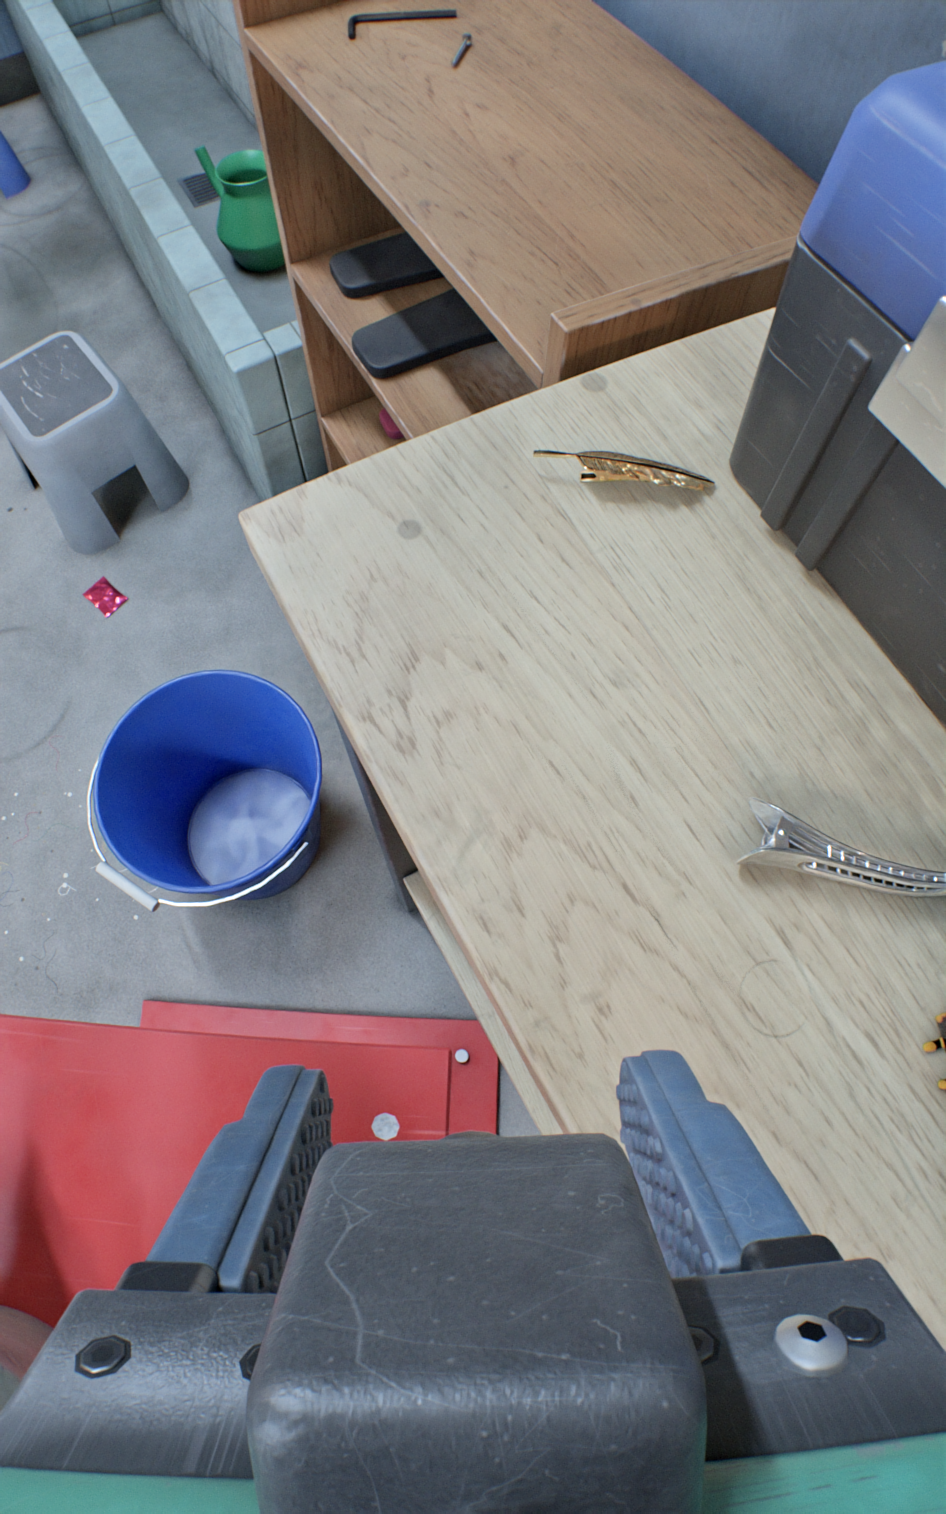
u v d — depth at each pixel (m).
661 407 0.386
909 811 0.317
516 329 0.463
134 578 1.353
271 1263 0.092
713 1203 0.091
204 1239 0.087
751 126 0.565
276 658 1.301
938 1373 0.054
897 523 0.291
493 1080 1.076
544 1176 0.058
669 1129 0.109
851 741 0.327
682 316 0.435
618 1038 0.287
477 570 0.352
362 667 0.336
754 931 0.300
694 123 0.547
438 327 0.765
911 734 0.328
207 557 1.367
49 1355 0.060
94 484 1.266
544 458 0.374
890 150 0.211
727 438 0.380
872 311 0.247
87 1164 0.333
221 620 1.324
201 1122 0.341
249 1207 0.094
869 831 0.314
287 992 1.126
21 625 1.322
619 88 0.563
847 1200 0.267
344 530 0.359
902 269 0.229
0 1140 0.335
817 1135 0.275
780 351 0.295
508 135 0.537
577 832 0.313
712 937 0.299
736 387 0.393
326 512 0.362
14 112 1.872
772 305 0.462
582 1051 0.285
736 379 0.395
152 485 1.343
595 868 0.308
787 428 0.317
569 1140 0.063
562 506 0.364
